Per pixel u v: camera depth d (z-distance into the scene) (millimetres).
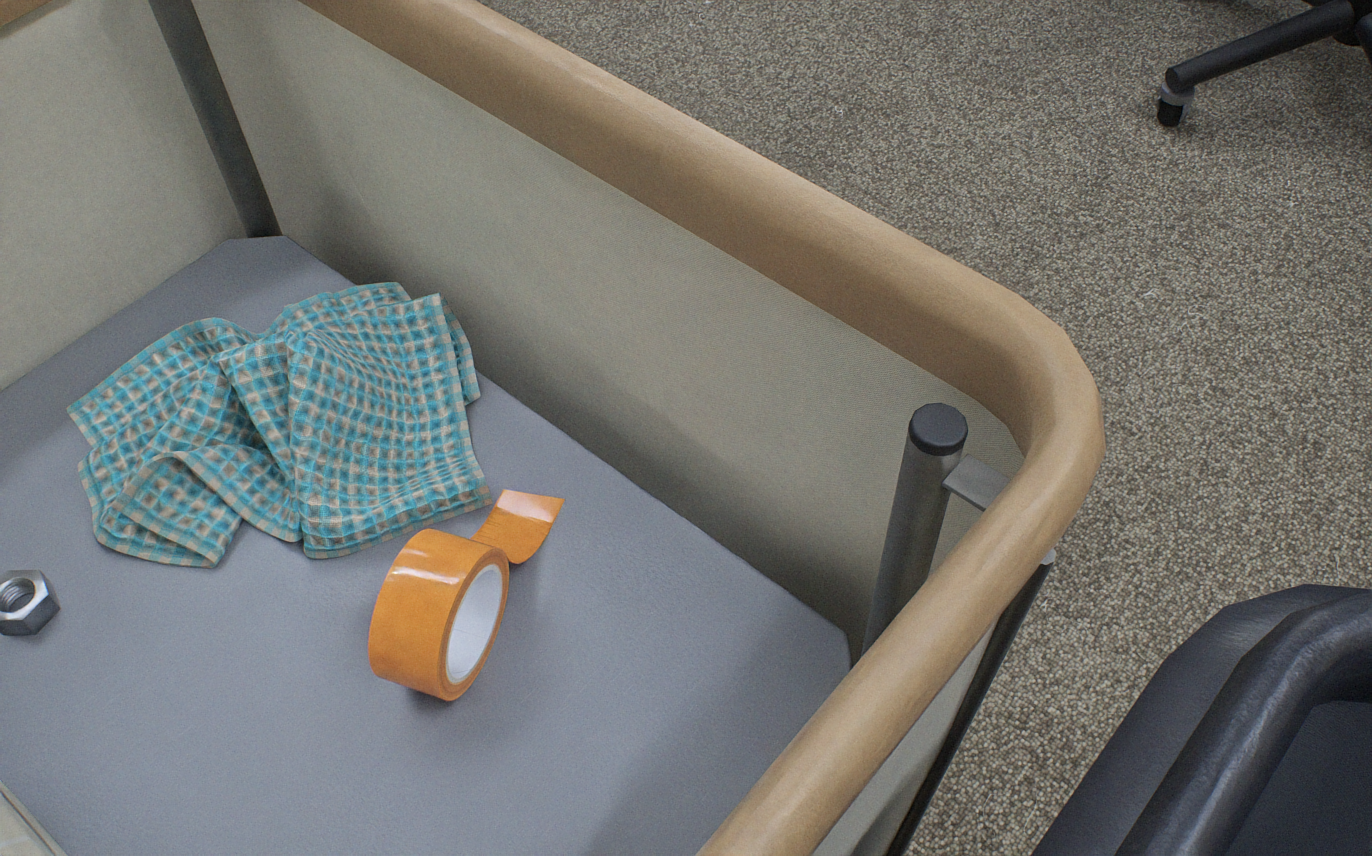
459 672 613
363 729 616
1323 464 1347
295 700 626
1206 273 1518
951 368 507
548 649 641
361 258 875
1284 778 502
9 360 790
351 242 869
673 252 607
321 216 875
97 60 734
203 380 679
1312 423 1381
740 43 1802
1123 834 384
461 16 590
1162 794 371
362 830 586
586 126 567
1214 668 420
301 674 634
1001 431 525
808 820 362
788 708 620
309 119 789
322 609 656
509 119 614
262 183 812
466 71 608
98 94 745
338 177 816
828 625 647
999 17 1831
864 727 373
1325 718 458
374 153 759
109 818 591
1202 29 1808
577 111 565
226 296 792
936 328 494
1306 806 512
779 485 683
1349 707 450
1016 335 469
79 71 729
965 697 557
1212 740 374
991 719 1177
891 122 1693
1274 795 516
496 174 670
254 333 764
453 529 685
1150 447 1364
